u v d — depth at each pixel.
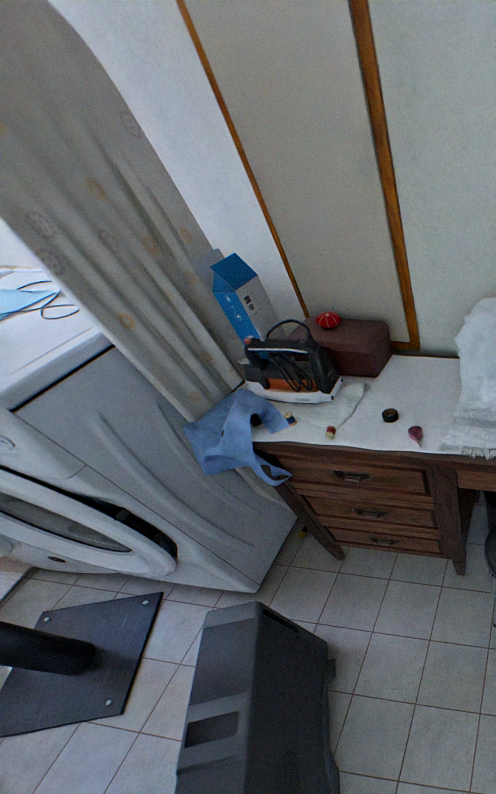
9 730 1.045
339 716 1.140
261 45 0.616
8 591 1.330
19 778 0.984
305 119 0.700
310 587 1.410
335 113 0.689
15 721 1.061
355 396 0.945
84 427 0.727
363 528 1.200
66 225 0.613
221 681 0.750
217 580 1.222
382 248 0.904
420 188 0.808
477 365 0.871
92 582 1.377
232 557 1.216
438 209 0.841
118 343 0.723
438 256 0.934
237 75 0.652
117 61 0.664
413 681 1.217
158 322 0.798
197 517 1.046
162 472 0.920
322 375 0.865
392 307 1.041
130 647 1.221
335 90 0.660
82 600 1.329
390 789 1.029
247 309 0.866
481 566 1.500
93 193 0.644
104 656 1.197
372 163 0.754
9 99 0.519
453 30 0.599
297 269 0.970
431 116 0.700
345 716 1.142
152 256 0.762
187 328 0.875
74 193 0.617
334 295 1.026
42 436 0.657
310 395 0.895
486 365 0.856
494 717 1.160
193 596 1.363
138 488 0.861
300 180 0.792
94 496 0.779
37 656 1.032
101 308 0.683
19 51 0.521
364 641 1.292
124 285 0.720
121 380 0.787
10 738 1.043
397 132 0.727
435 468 0.880
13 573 1.372
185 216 0.826
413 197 0.825
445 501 0.995
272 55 0.626
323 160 0.757
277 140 0.733
